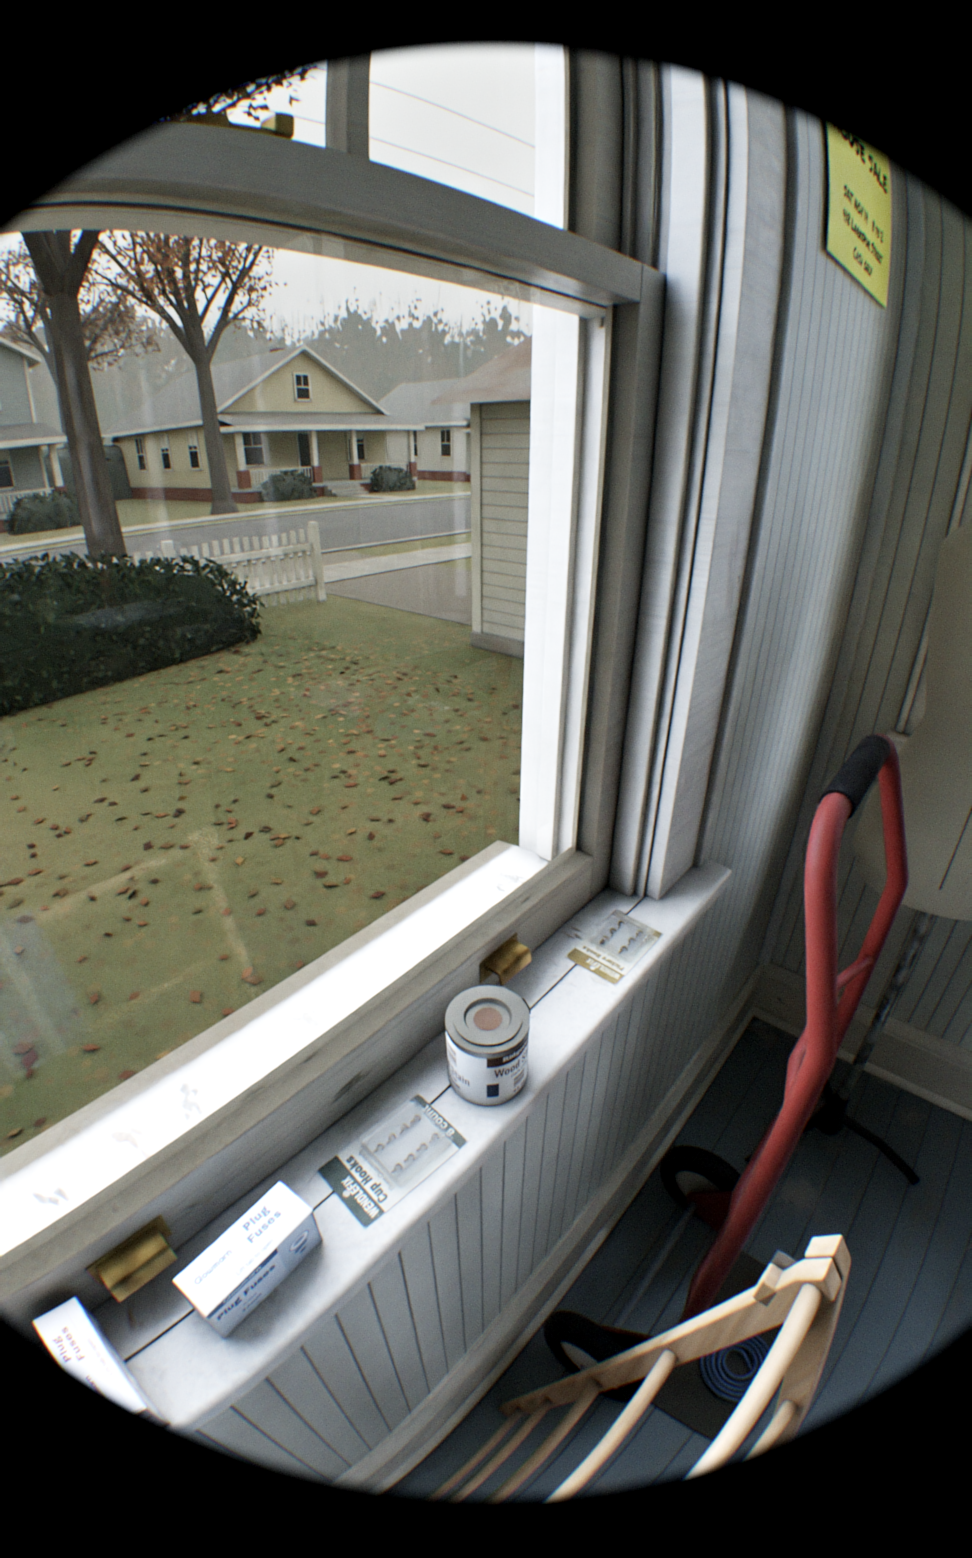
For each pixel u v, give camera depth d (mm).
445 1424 921
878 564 1207
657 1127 1301
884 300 869
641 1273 1173
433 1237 655
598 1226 1208
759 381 571
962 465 1048
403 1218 459
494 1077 530
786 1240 1213
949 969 1384
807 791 1445
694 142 448
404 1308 664
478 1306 867
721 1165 1186
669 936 743
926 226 914
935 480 1087
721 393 539
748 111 421
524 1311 1010
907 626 1213
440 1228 661
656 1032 1090
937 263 934
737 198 463
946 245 908
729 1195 1131
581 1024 629
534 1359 1036
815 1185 1317
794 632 978
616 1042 924
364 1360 632
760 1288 389
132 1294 394
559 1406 961
